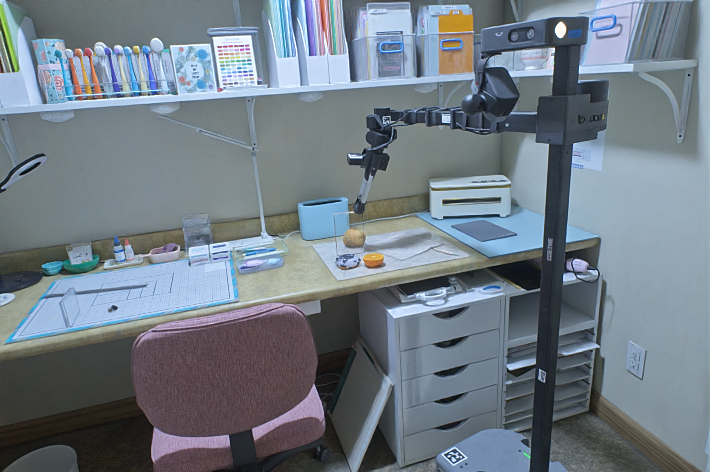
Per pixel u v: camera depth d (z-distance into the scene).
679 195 1.410
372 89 1.982
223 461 1.273
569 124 0.960
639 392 1.669
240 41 1.620
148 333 1.074
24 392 1.903
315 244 1.864
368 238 1.881
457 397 1.797
